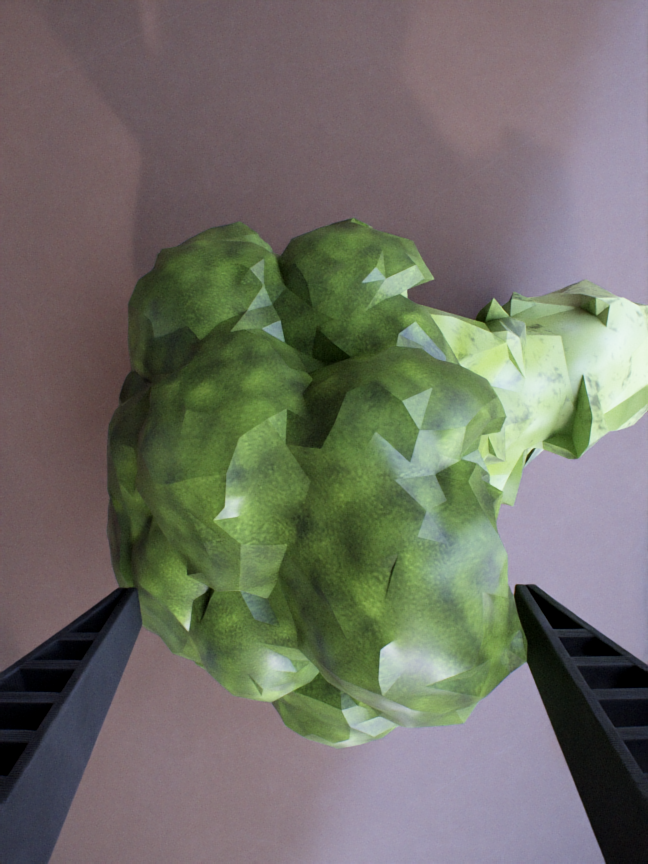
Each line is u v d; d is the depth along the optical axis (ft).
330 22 0.728
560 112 0.750
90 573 0.758
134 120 0.724
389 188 0.746
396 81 0.737
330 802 0.796
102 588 0.760
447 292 0.758
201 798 0.786
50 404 0.741
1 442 0.741
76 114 0.719
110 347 0.741
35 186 0.723
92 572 0.758
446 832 0.808
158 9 0.716
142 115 0.724
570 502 0.785
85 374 0.741
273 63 0.728
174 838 0.788
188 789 0.784
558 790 0.812
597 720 0.276
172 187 0.731
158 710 0.775
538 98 0.748
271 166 0.736
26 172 0.721
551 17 0.742
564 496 0.784
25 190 0.722
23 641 0.759
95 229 0.730
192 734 0.779
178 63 0.722
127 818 0.783
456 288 0.758
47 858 0.269
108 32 0.715
